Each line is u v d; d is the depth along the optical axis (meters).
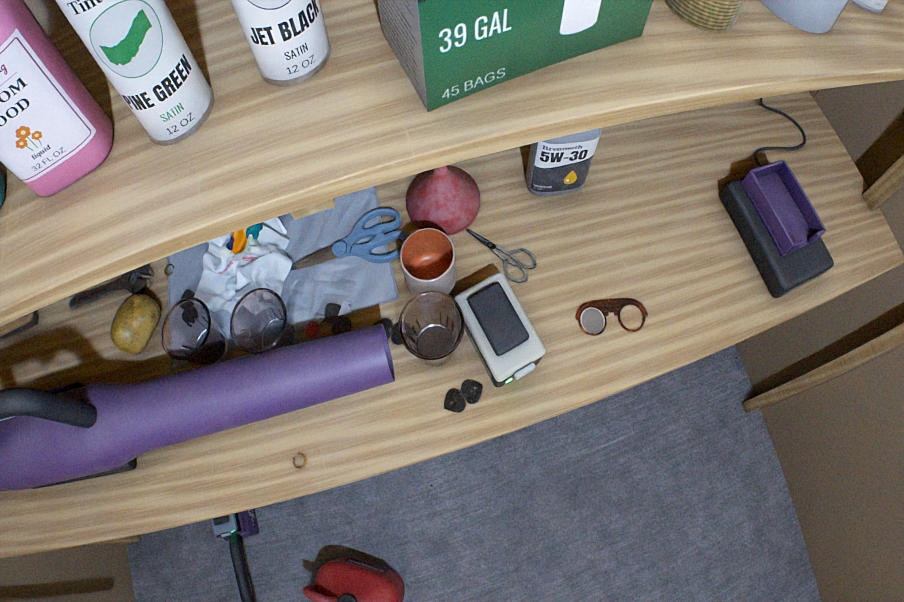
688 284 0.758
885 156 0.830
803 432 1.315
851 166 0.862
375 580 1.195
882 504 0.995
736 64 0.374
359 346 0.603
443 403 0.690
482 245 0.780
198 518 0.622
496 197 0.812
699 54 0.376
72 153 0.306
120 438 0.553
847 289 0.757
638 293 0.752
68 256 0.305
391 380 0.623
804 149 0.871
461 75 0.329
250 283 0.730
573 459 1.485
